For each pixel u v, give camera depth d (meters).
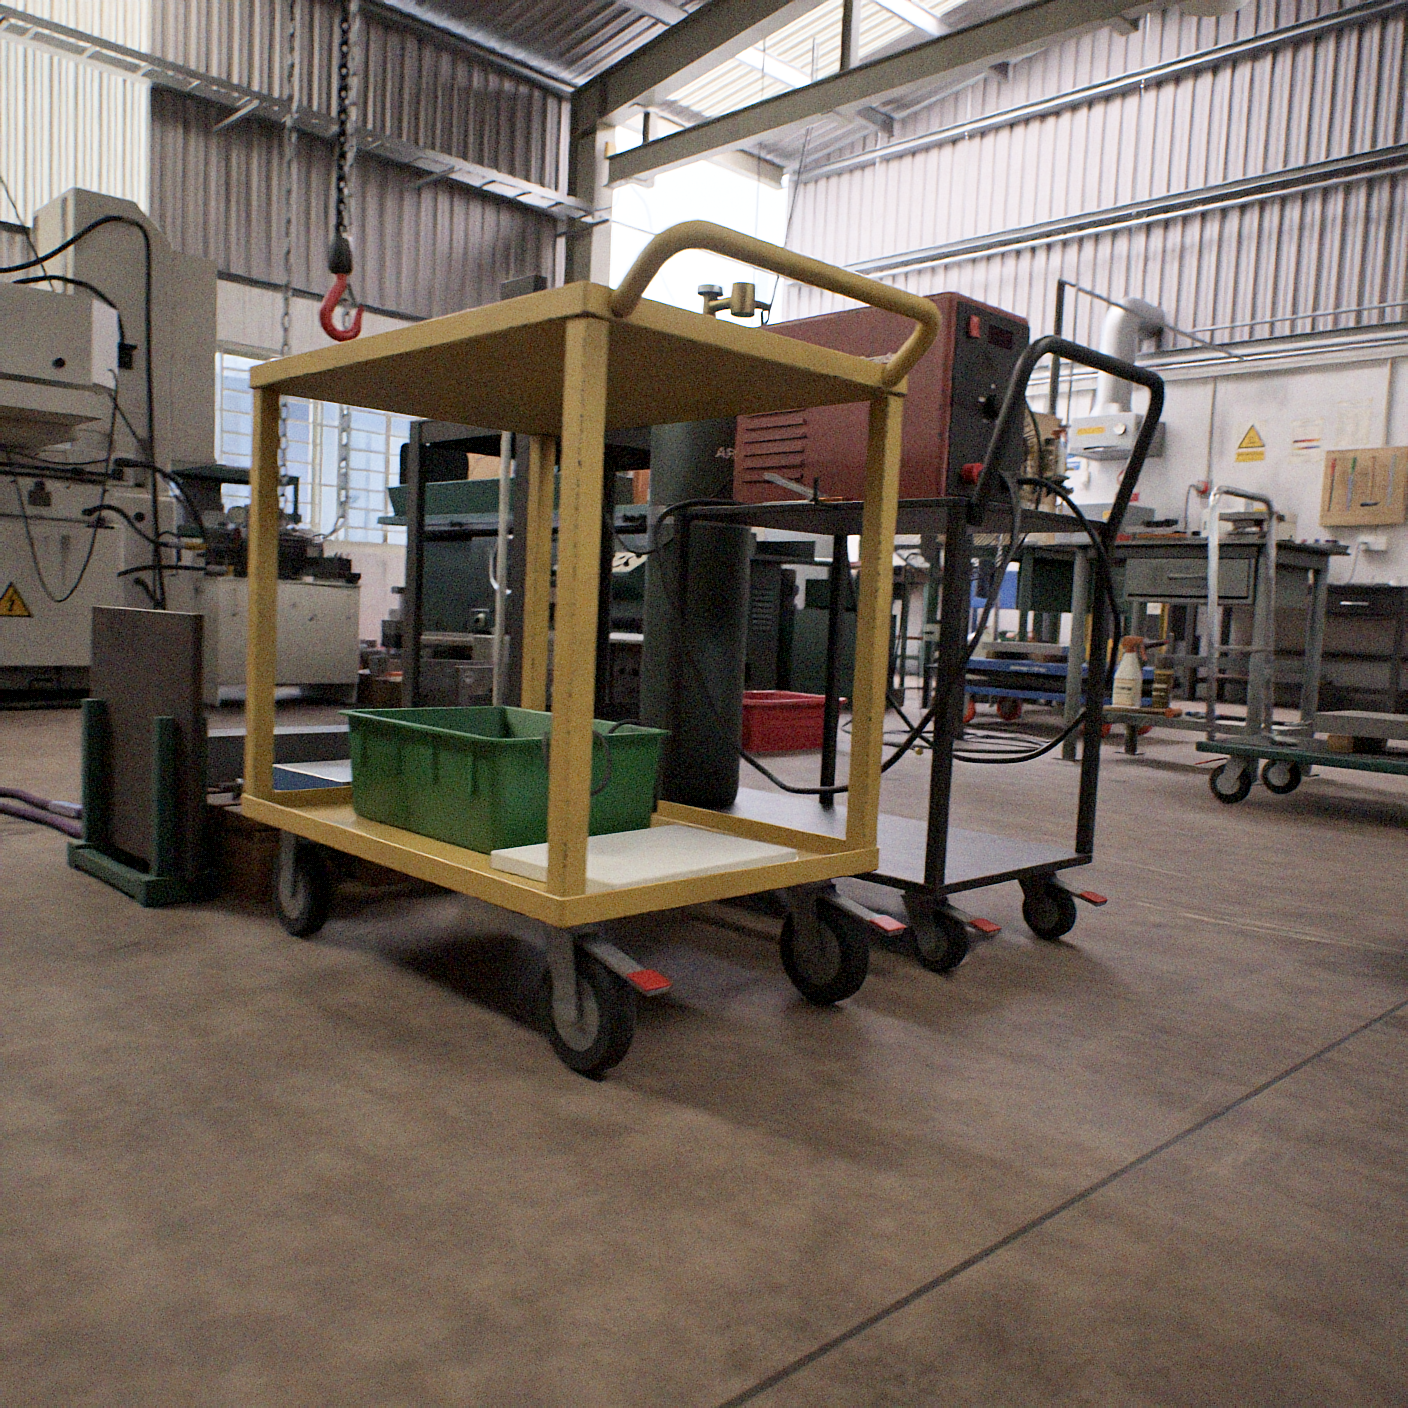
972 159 10.293
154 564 4.627
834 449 1.774
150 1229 0.872
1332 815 3.210
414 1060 1.214
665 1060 1.245
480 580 6.661
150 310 5.099
